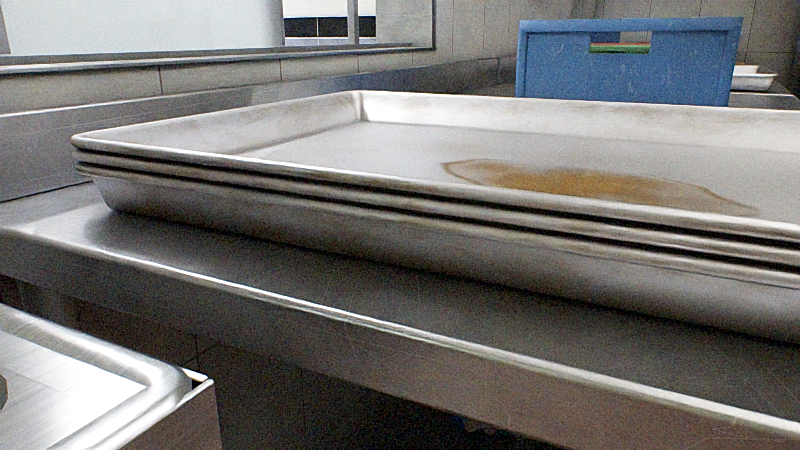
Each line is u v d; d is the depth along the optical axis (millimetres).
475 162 503
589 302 286
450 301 293
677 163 495
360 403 1132
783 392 217
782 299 238
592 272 273
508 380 246
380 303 291
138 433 196
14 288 508
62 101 521
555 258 279
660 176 451
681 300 260
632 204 248
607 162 500
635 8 2582
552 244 267
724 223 230
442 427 1153
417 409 1209
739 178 444
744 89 1326
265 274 327
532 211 271
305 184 326
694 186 421
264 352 314
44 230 403
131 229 404
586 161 505
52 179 506
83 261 370
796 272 225
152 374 224
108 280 363
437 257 314
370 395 1166
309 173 321
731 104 1086
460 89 1305
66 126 510
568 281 283
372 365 280
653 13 2555
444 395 264
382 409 1227
